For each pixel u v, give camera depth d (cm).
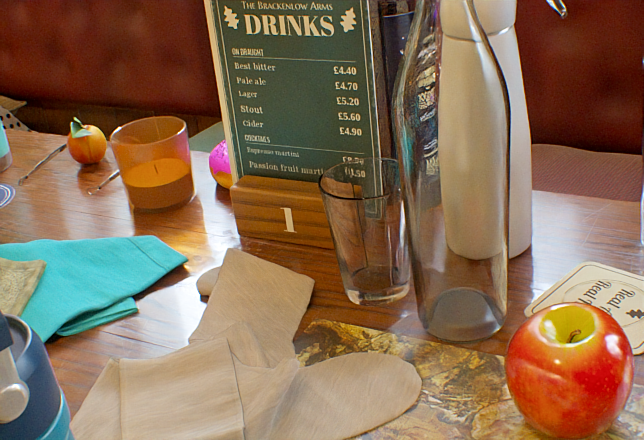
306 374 64.0
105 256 80.3
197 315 73.1
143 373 64.5
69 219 91.9
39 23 186.4
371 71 73.9
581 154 127.9
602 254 73.9
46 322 72.6
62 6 181.2
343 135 77.8
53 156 105.4
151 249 81.2
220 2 77.9
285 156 81.7
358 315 70.4
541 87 139.0
